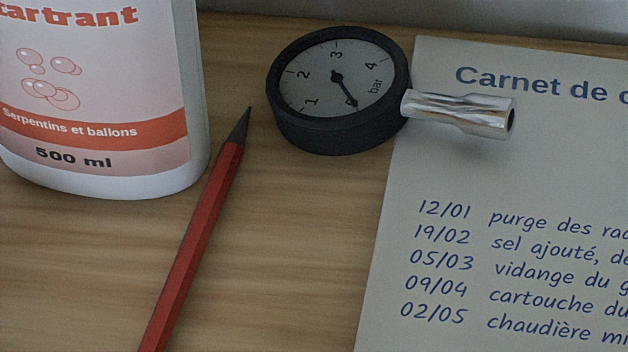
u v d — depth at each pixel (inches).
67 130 17.19
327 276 17.65
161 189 18.19
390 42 18.83
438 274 17.27
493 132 17.95
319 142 18.43
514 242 17.56
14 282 17.62
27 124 17.34
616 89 19.17
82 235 18.07
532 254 17.44
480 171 18.28
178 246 17.96
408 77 18.61
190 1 16.13
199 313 17.31
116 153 17.46
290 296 17.46
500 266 17.34
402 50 18.79
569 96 19.09
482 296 17.06
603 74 19.34
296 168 18.74
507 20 20.12
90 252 17.90
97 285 17.58
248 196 18.45
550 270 17.29
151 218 18.24
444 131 18.71
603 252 17.45
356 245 17.94
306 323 17.21
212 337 17.09
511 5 19.86
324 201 18.39
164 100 16.81
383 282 17.21
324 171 18.70
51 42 15.86
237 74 19.81
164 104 16.87
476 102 18.00
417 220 17.80
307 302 17.40
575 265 17.33
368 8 20.28
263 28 20.37
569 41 20.18
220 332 17.14
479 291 17.11
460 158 18.42
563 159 18.40
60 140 17.40
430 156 18.45
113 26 15.58
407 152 18.49
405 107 18.42
